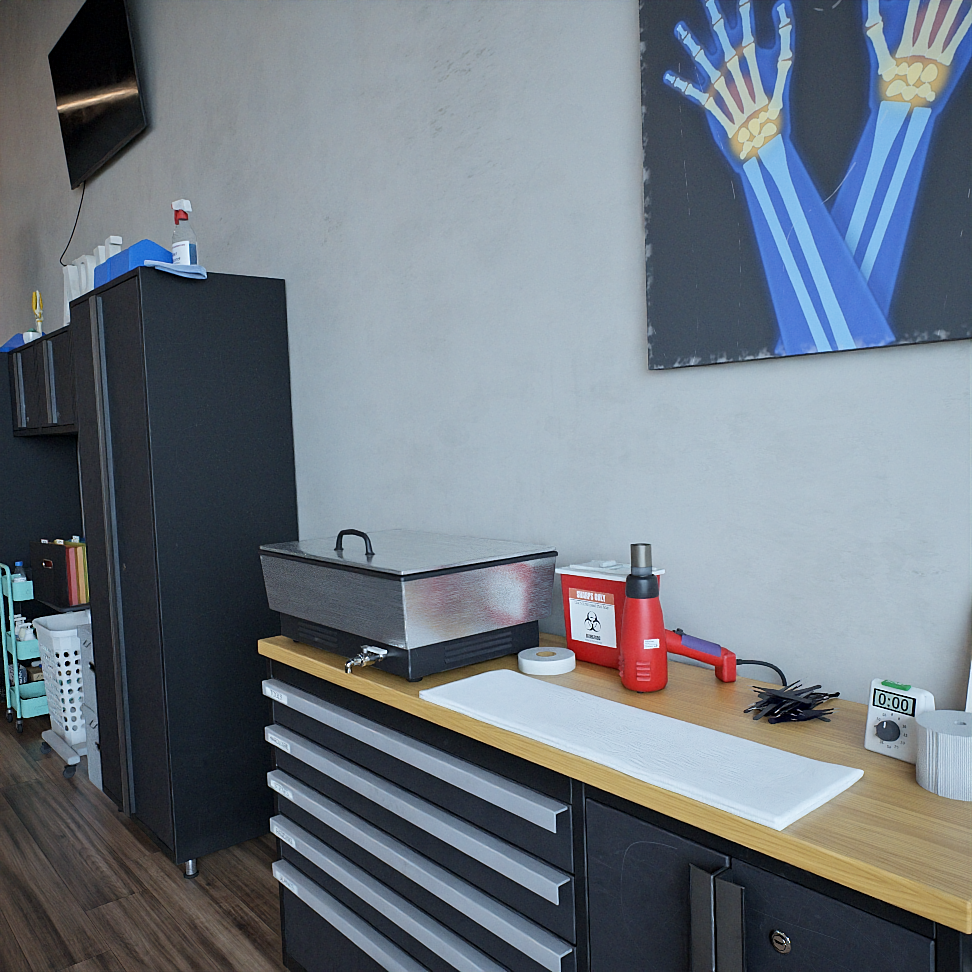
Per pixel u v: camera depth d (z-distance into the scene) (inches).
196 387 102.91
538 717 51.32
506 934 50.79
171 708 102.01
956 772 39.18
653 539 67.30
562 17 70.74
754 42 56.05
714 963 39.10
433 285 86.70
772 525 59.20
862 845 35.39
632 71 65.64
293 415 111.56
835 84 52.13
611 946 45.63
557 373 74.11
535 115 73.93
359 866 65.97
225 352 105.09
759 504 59.86
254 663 108.57
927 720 41.19
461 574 61.11
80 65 156.87
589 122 69.31
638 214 66.17
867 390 53.45
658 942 43.07
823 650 56.95
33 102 197.80
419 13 85.30
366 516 99.60
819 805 39.10
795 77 54.06
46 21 185.12
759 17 55.65
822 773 41.53
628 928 44.59
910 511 51.95
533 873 48.52
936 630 51.28
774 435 58.59
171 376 100.98
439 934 56.83
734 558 61.73
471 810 54.29
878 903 34.07
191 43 127.88
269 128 111.03
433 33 83.83
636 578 56.49
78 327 118.32
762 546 59.91
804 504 57.25
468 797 54.43
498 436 80.66
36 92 195.24
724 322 59.29
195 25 126.33
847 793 40.35
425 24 84.69
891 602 53.23
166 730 102.26
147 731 107.76
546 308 74.57
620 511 69.72
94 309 108.56
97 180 166.22
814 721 50.13
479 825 53.79
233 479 106.17
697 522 63.98
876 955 34.29
